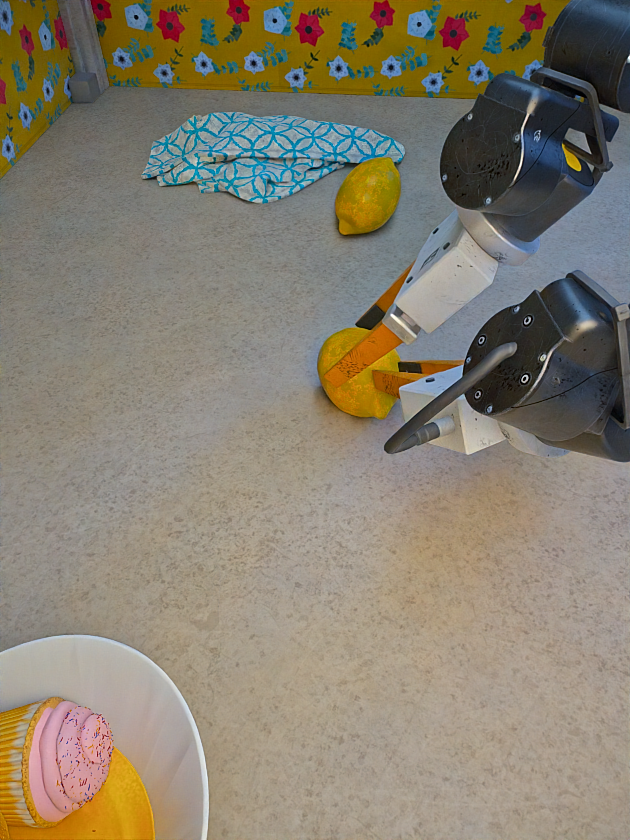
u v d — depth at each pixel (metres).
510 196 0.392
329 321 0.724
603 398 0.322
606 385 0.321
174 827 0.333
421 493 0.563
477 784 0.409
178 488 0.570
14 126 0.983
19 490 0.570
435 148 1.008
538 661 0.462
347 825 0.395
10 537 0.538
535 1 1.023
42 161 0.996
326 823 0.396
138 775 0.374
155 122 1.086
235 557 0.522
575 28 0.396
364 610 0.490
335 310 0.737
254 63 1.139
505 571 0.510
